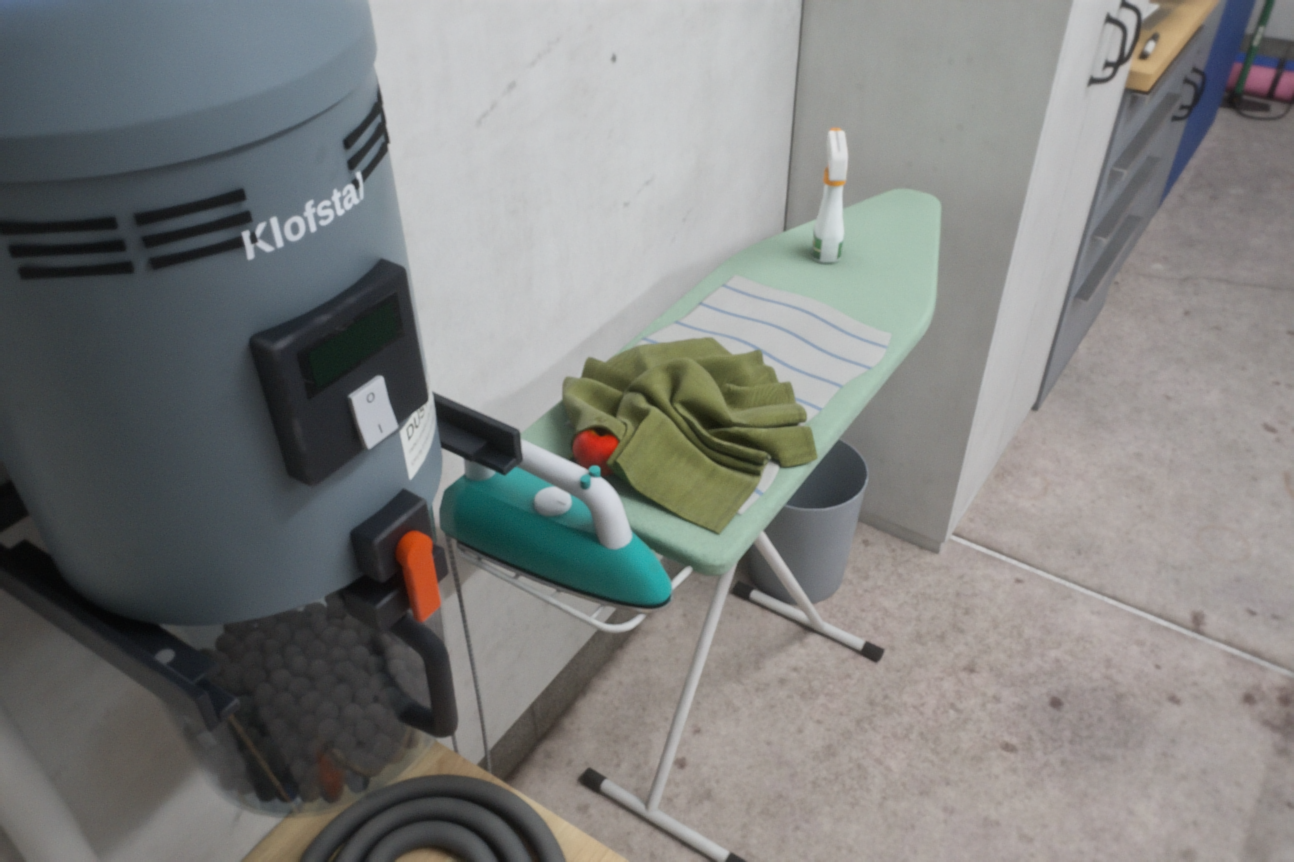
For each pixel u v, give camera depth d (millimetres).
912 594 2329
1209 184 3793
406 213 1241
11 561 880
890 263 1693
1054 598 2318
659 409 1348
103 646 805
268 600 805
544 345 1582
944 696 2123
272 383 691
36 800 1014
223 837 1358
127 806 1200
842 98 1947
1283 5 4435
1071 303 2647
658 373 1354
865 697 2122
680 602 2316
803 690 2136
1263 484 2593
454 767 1503
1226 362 2977
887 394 2252
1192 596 2321
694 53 1651
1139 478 2613
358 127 691
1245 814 1927
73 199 589
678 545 1221
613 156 1561
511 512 1185
